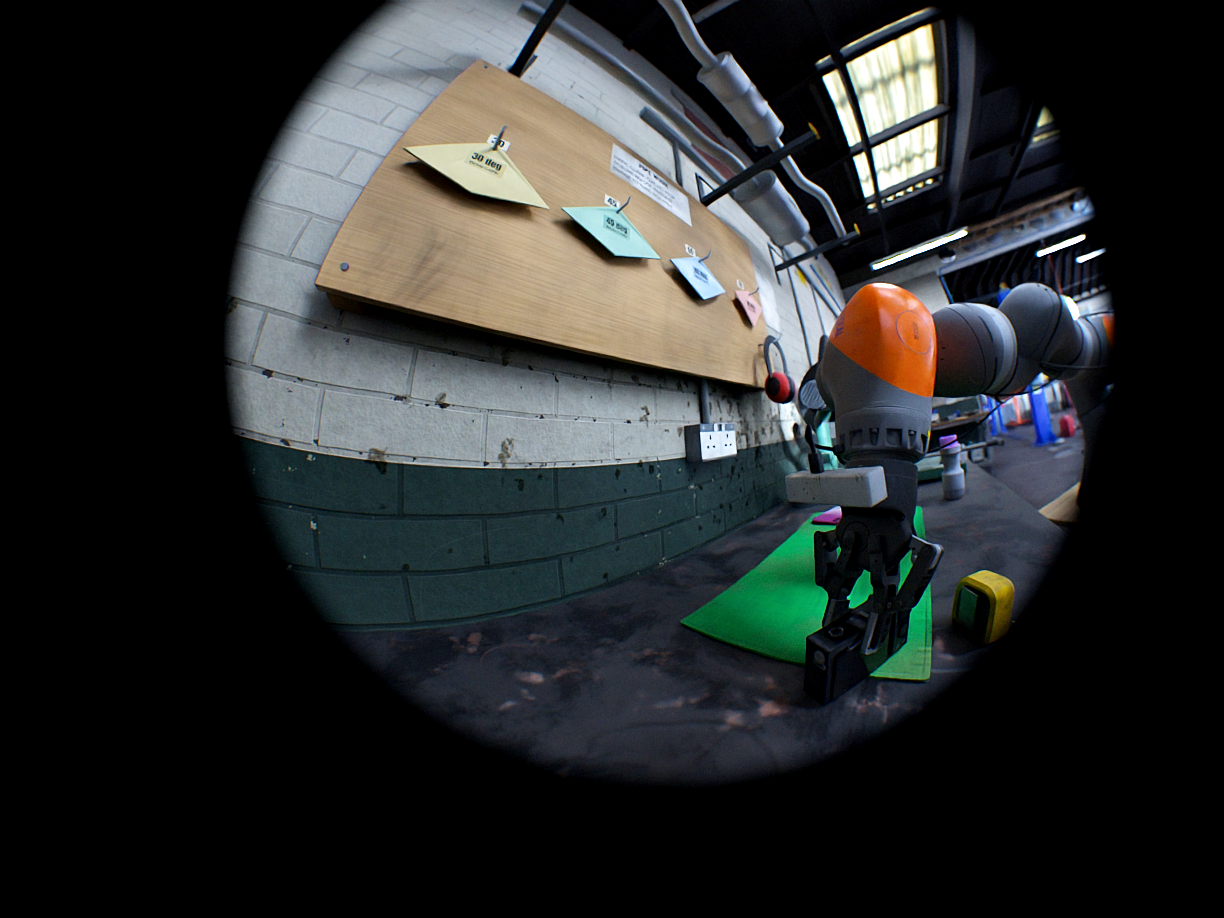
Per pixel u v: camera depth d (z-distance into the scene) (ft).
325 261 0.597
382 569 0.603
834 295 11.668
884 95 4.827
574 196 1.623
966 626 0.373
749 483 2.548
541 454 1.292
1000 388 0.876
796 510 2.458
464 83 1.135
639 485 1.660
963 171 5.839
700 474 2.087
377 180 0.766
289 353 0.552
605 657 0.676
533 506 1.173
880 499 0.509
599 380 1.680
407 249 0.859
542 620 0.870
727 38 3.835
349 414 0.709
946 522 1.201
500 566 0.954
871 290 0.873
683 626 0.882
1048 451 6.088
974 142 5.414
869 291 0.879
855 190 8.749
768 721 0.352
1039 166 5.128
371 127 0.857
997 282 15.570
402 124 1.004
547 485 1.260
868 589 0.858
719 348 2.356
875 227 11.167
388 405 0.842
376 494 0.703
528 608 0.950
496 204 1.212
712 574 1.372
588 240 1.619
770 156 2.821
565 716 0.381
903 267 13.008
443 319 0.953
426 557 0.752
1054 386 12.313
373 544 0.619
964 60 2.679
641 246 1.847
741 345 2.670
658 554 1.584
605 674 0.585
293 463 0.480
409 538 0.735
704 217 2.920
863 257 14.198
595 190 1.780
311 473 0.528
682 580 1.325
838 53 3.483
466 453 1.034
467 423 1.077
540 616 0.899
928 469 2.158
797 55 4.106
